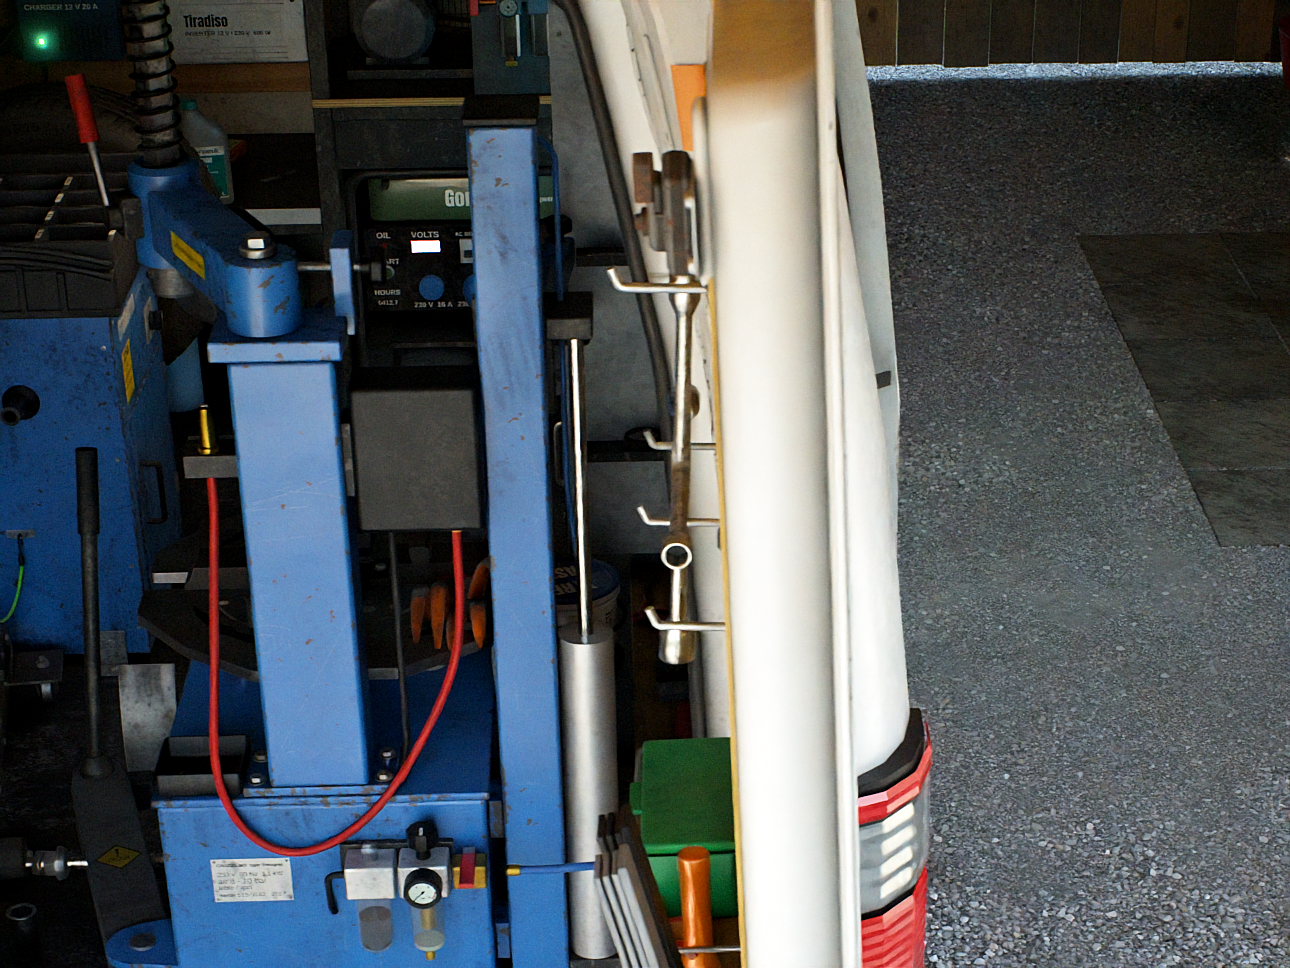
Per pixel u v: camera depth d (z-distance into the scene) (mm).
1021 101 10196
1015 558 6712
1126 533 6840
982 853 5507
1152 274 8497
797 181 1861
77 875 4432
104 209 3431
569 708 3510
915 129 9900
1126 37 10415
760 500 1972
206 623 3746
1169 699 6068
